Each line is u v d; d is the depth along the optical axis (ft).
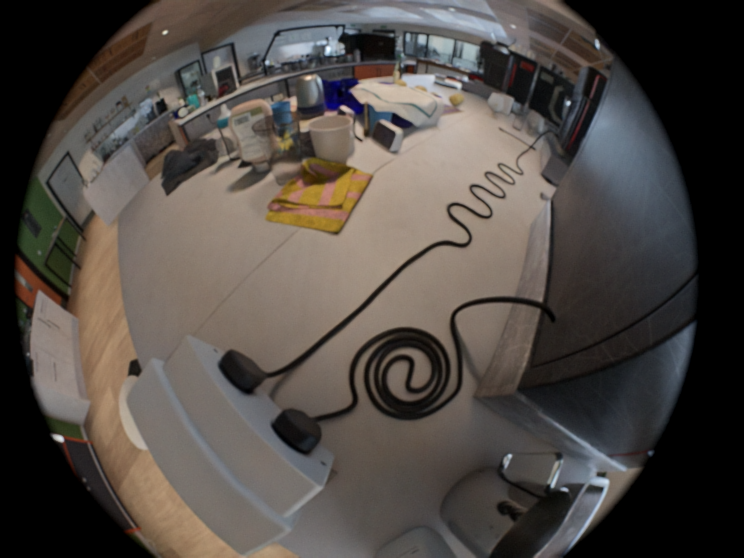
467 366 0.804
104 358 2.972
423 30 12.503
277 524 0.209
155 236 1.210
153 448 0.242
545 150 1.643
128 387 1.356
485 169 1.560
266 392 0.757
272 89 5.705
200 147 1.756
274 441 0.360
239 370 0.476
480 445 0.620
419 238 1.133
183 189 1.495
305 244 1.114
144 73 4.309
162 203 1.429
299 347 0.857
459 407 0.719
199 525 1.344
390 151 1.570
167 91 7.435
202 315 0.911
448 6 4.254
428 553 0.244
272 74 5.921
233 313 0.923
